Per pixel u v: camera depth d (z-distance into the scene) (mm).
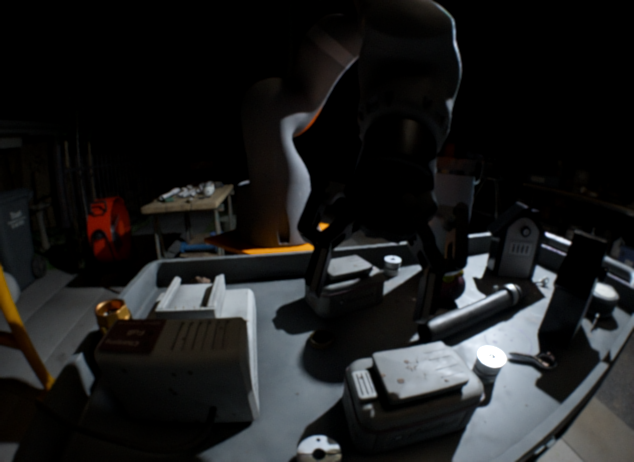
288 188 642
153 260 2470
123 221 2385
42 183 3312
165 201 1533
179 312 226
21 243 1520
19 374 678
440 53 209
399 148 197
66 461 90
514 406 175
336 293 344
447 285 358
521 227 410
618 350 140
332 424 191
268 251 621
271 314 363
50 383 660
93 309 1497
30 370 753
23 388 614
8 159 2685
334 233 203
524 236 402
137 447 120
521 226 411
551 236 517
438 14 194
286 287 442
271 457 157
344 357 278
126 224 2407
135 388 155
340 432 183
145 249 2779
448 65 221
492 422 166
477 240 572
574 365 193
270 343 301
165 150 5839
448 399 157
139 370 151
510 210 445
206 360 162
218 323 203
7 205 1297
